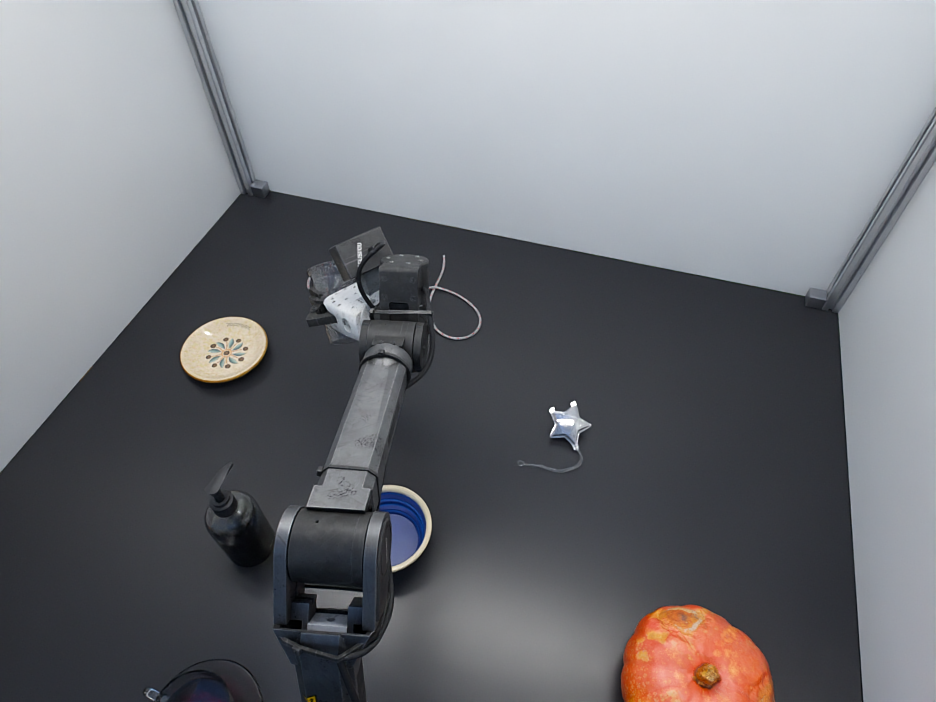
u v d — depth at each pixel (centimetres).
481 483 99.1
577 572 90.3
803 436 104.3
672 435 104.4
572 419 102.7
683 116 104.3
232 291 125.0
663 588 88.9
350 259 79.8
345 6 106.9
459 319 120.4
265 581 89.6
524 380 111.4
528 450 102.7
